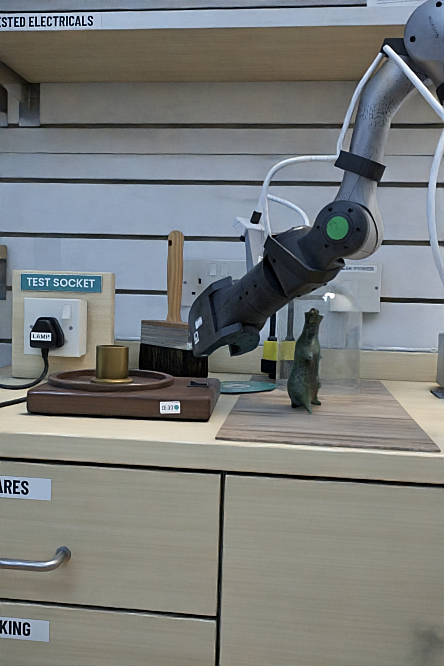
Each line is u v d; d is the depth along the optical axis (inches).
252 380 42.45
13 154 48.28
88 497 26.13
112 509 26.04
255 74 44.30
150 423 28.51
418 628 24.91
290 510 25.21
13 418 28.71
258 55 40.74
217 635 26.42
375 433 27.27
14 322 40.81
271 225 46.39
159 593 26.03
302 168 45.90
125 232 47.65
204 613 25.86
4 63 43.66
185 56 41.29
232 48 39.70
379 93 29.20
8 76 44.24
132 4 46.59
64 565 26.42
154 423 28.54
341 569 25.12
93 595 26.36
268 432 26.83
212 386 31.99
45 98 47.74
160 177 47.11
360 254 30.34
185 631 26.00
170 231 47.26
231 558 25.60
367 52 39.70
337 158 30.16
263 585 25.51
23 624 26.77
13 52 41.54
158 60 42.16
